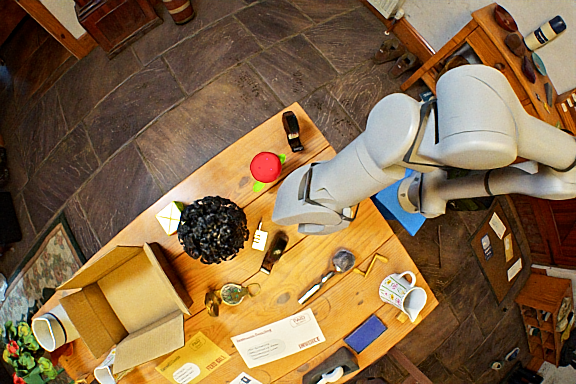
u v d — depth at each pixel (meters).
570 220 0.987
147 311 0.514
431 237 1.403
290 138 0.563
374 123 0.220
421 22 1.285
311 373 0.522
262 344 0.539
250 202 0.579
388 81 1.489
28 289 1.045
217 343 0.529
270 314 0.552
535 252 1.423
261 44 1.430
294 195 0.343
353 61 1.477
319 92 1.425
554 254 1.200
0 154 1.058
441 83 0.161
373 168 0.233
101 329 0.415
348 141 1.410
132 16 1.147
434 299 0.596
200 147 1.322
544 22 0.583
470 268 1.412
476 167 0.156
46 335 0.331
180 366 0.506
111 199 1.233
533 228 1.378
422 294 0.497
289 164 0.596
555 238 1.154
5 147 1.137
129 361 0.372
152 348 0.392
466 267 1.409
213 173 0.576
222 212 0.418
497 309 1.406
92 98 1.279
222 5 1.439
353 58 1.480
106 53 1.245
